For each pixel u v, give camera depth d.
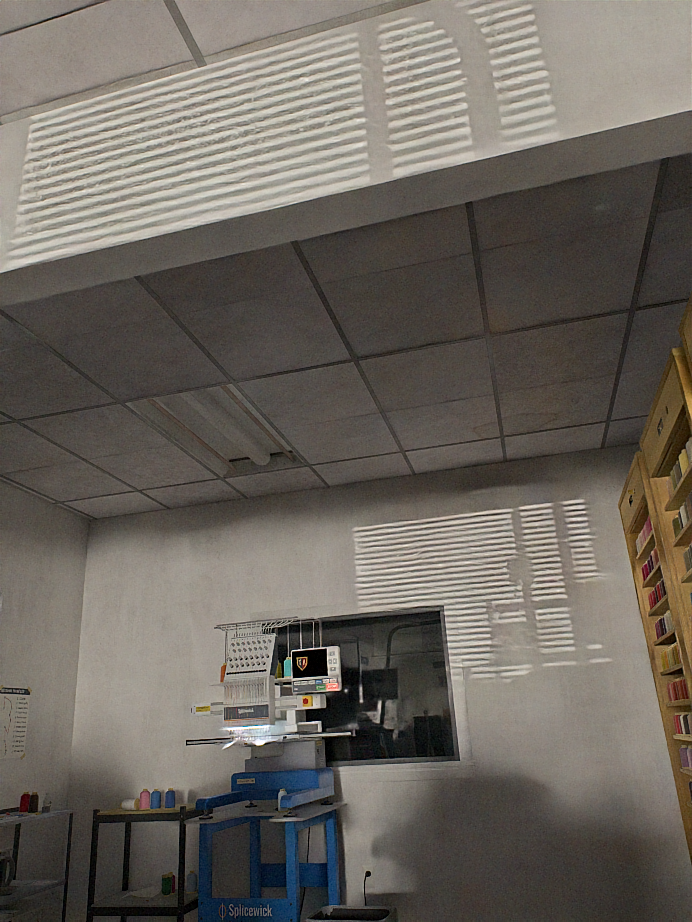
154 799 4.118
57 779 4.582
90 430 3.836
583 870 3.781
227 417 3.931
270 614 4.705
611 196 2.339
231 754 4.472
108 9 1.653
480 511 4.578
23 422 3.697
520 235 2.501
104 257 1.707
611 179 2.266
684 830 3.724
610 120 1.427
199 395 3.625
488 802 4.006
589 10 1.535
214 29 1.712
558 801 3.918
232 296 2.744
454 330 3.076
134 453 4.172
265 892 4.152
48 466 4.281
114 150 1.780
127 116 1.810
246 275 2.625
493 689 4.198
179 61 1.789
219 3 1.652
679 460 2.802
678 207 2.408
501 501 4.564
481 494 4.614
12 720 4.264
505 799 3.989
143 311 2.811
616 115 1.427
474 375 3.473
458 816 4.022
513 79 1.526
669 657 3.636
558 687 4.111
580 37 1.517
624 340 3.225
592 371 3.506
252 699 3.745
